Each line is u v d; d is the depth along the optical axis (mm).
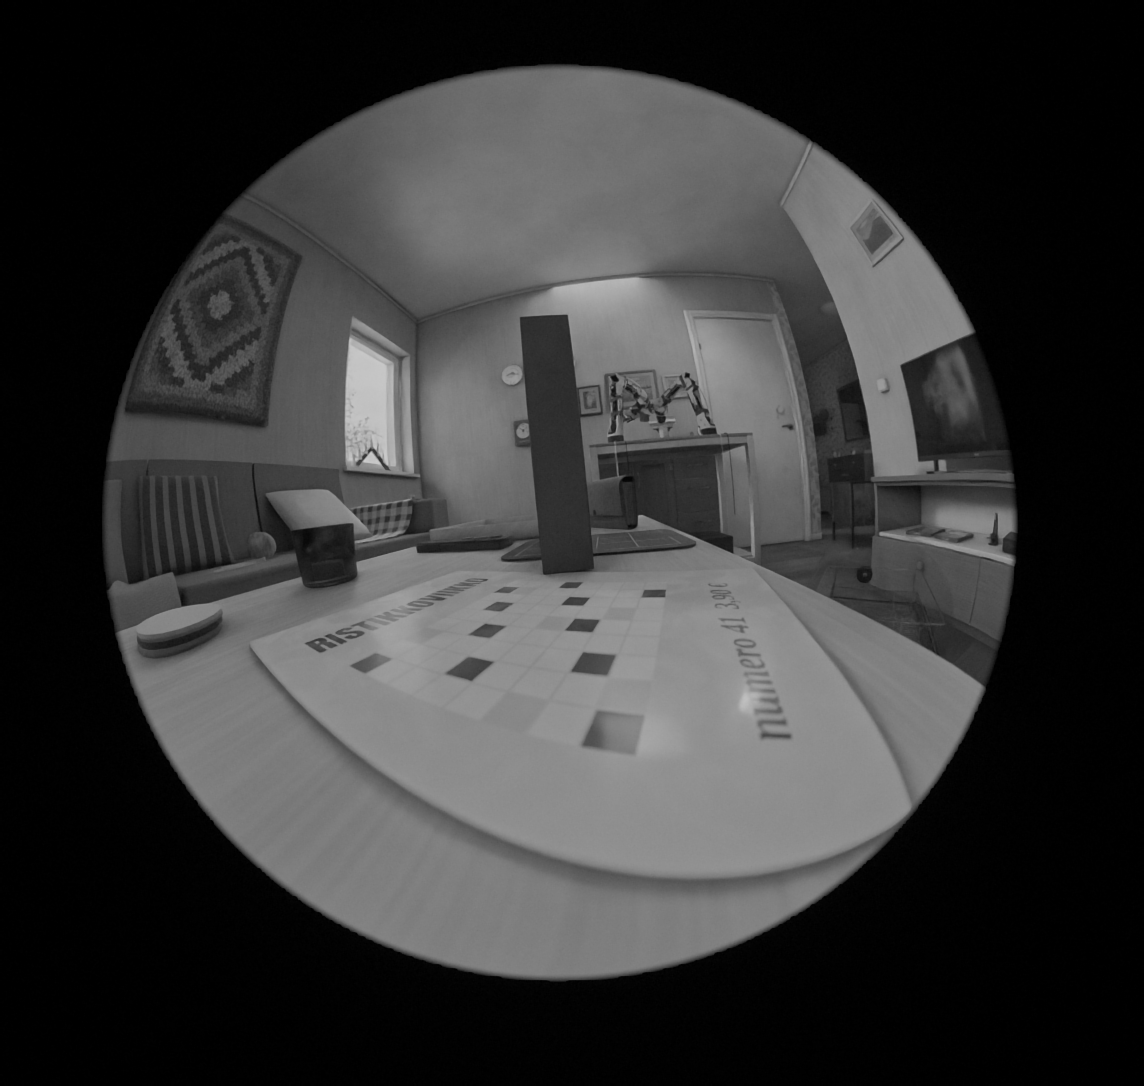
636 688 82
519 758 58
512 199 1254
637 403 1830
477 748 62
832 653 77
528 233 1599
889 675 52
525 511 2460
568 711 75
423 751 59
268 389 1041
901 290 493
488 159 886
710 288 2042
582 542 244
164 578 235
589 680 90
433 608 176
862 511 1547
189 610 114
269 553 711
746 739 52
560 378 234
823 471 3880
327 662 102
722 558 244
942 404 456
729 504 2206
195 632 94
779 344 1994
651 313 2155
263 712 63
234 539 741
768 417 2088
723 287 2019
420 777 50
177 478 461
